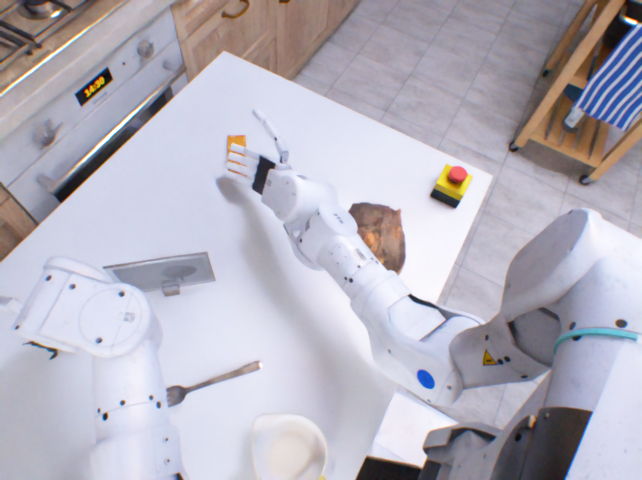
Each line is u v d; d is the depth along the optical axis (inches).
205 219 37.87
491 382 22.03
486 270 70.95
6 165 36.48
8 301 23.45
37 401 29.91
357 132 44.11
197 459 29.10
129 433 17.63
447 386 23.09
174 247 36.36
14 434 28.83
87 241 35.94
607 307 13.58
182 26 48.36
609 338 12.89
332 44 94.18
